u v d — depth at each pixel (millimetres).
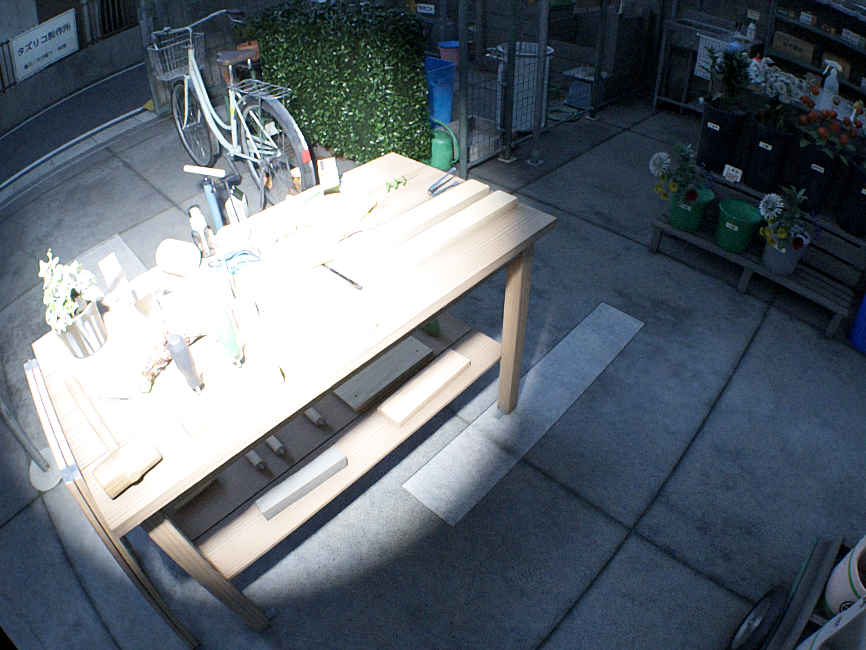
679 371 1946
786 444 1659
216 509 1237
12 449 1566
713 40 3393
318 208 1289
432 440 1729
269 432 939
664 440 1708
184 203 2996
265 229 1288
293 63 2938
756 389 1862
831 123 1776
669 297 2283
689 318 2176
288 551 1415
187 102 2933
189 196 3062
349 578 1361
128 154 3713
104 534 782
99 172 3500
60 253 2641
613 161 3341
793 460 1604
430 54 5221
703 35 3469
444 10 4783
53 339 993
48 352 961
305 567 1380
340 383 1039
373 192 1441
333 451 1338
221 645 1165
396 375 1577
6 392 1795
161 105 4292
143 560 1335
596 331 2121
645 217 2803
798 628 927
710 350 2028
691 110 4252
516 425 1774
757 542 1387
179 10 3889
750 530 1423
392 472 1634
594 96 3798
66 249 2671
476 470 1641
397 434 1436
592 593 1320
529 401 1852
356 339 988
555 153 3416
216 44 4383
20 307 2258
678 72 4279
